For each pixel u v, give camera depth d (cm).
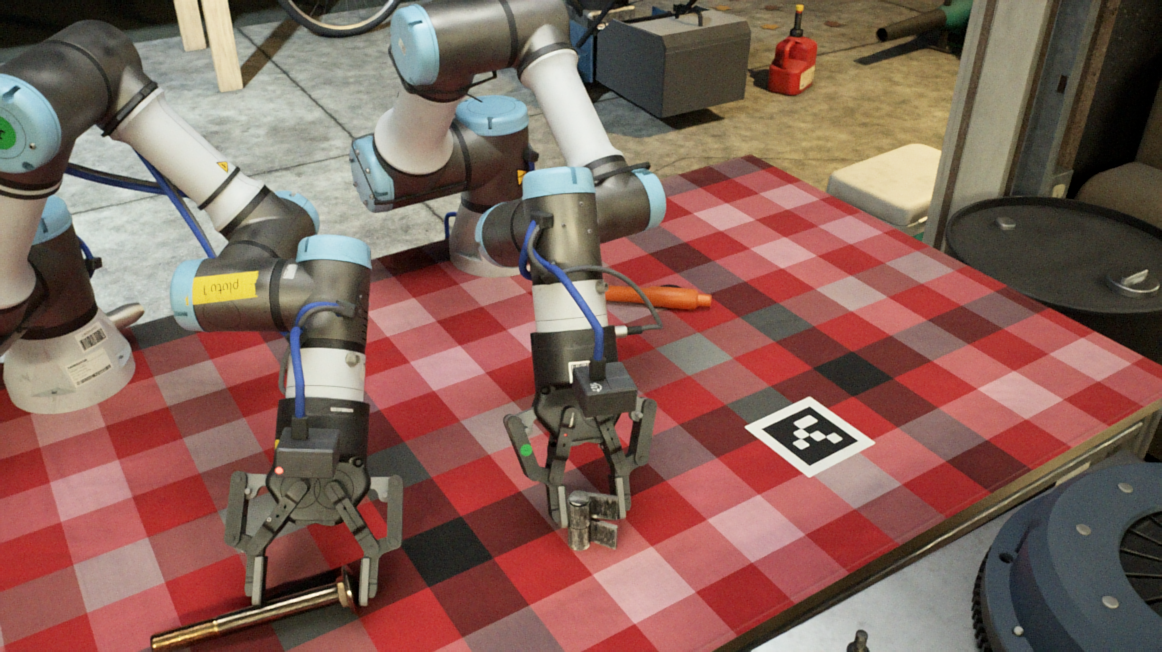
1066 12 166.7
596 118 99.4
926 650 63.5
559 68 99.3
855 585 90.5
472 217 126.2
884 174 250.1
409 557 87.2
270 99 388.8
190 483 95.1
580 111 98.5
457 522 90.9
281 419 80.5
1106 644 54.8
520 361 112.4
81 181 325.0
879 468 97.3
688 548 88.3
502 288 125.8
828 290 125.7
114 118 85.6
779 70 391.1
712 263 131.4
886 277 128.5
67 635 79.9
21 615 81.6
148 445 99.8
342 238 83.2
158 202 312.1
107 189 319.9
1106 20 179.6
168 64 423.9
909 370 111.2
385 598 83.3
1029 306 122.7
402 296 124.1
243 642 79.4
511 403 105.9
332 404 79.9
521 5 98.6
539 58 98.9
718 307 122.2
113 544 88.3
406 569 86.1
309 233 94.7
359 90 397.5
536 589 84.2
